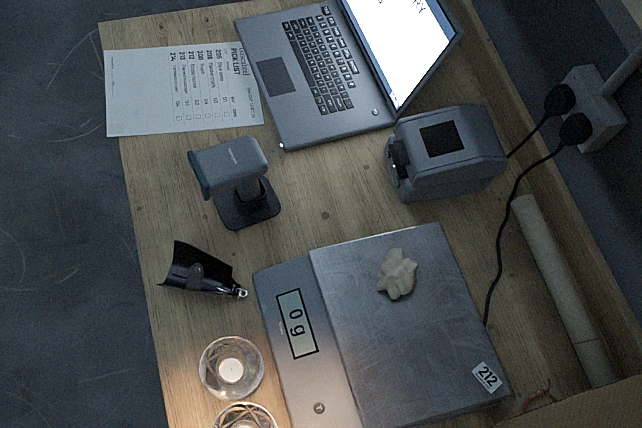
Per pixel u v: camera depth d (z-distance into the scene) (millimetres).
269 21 1235
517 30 1111
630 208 927
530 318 1008
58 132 2172
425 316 908
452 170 992
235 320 982
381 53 1146
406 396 856
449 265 946
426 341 892
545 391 952
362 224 1068
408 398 855
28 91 2241
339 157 1125
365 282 927
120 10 2431
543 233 1030
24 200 2050
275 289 963
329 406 880
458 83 1213
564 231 1044
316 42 1217
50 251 1976
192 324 976
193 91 1172
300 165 1113
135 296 1925
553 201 1057
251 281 1012
